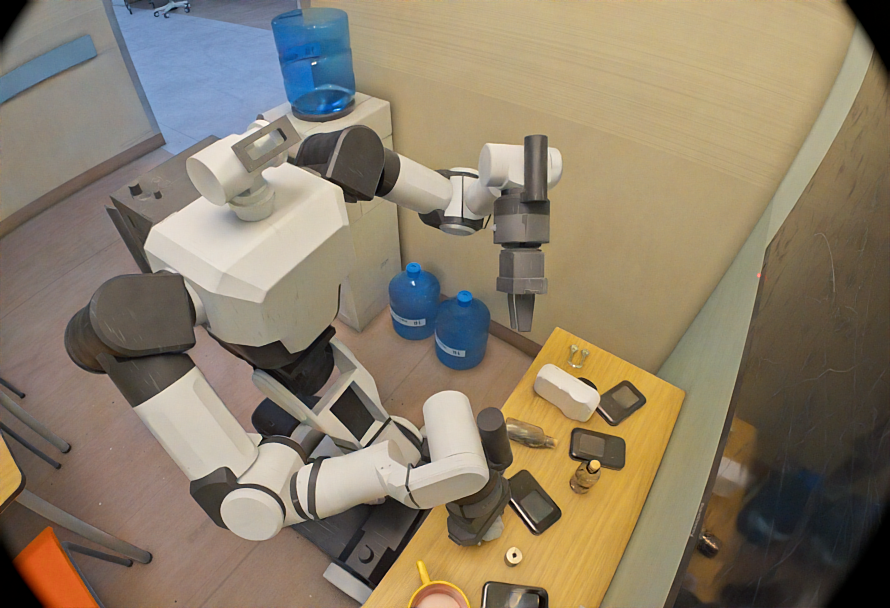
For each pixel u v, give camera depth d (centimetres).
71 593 89.5
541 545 70.2
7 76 209.7
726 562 20.8
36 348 192.9
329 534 128.8
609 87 105.4
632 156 113.0
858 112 31.7
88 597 89.8
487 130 135.1
